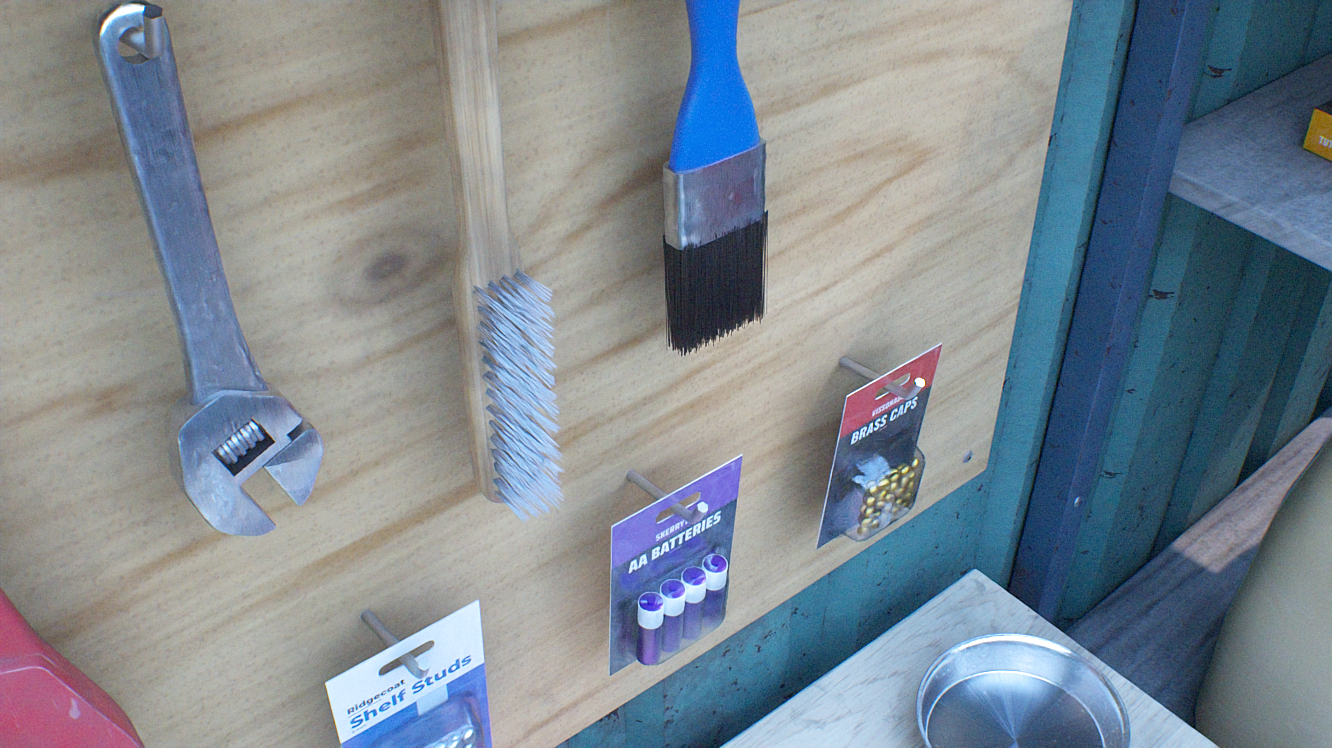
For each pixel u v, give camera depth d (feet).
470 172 1.520
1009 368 3.305
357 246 1.612
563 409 2.025
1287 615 3.386
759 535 2.603
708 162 1.762
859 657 3.105
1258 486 5.059
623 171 1.857
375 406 1.763
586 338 1.980
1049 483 3.539
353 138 1.530
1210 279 3.787
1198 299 3.797
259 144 1.448
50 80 1.247
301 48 1.423
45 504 1.481
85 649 1.622
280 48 1.406
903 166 2.308
